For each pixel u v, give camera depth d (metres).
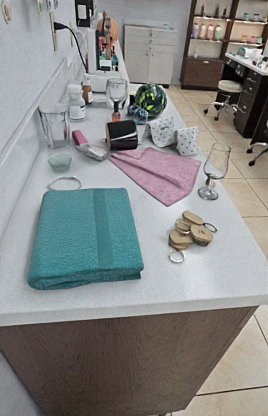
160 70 4.339
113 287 0.392
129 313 0.389
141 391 0.695
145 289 0.394
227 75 3.674
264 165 2.640
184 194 0.591
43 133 0.747
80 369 0.535
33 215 0.499
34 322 0.371
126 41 4.005
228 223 0.530
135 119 0.889
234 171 2.488
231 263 0.448
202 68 4.401
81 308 0.363
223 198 0.597
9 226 0.471
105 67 1.145
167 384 0.684
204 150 2.786
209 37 4.229
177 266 0.433
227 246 0.479
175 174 0.655
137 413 0.854
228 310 0.443
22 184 0.559
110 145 0.692
